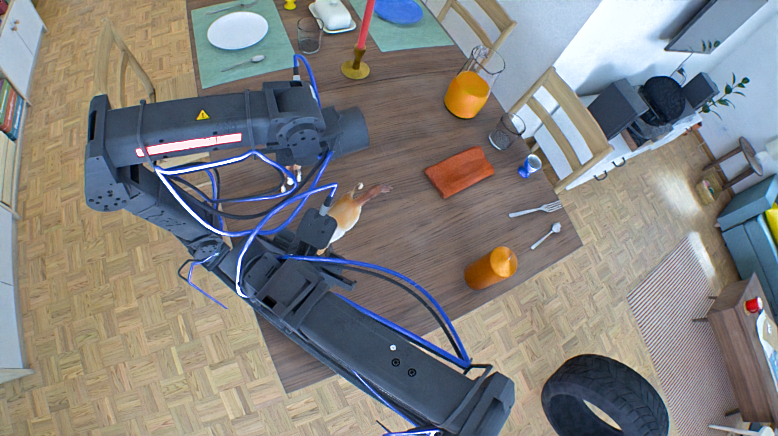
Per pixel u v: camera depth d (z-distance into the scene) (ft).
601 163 5.225
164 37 5.997
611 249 6.368
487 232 2.923
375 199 2.807
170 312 4.175
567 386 3.864
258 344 4.328
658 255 6.693
